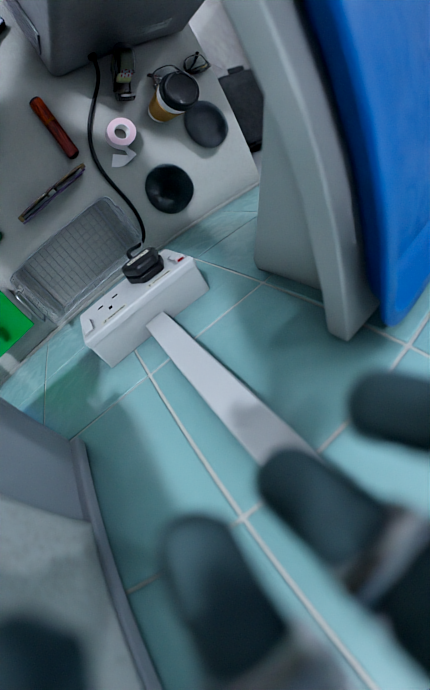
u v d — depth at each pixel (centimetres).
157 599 9.9
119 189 39.2
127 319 25.3
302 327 18.5
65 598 7.3
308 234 16.6
